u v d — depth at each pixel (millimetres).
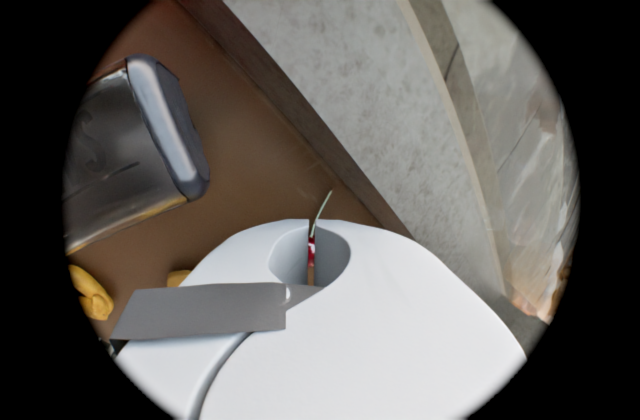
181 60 101
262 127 129
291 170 146
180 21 94
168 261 132
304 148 145
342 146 103
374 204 157
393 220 153
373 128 105
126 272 122
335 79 89
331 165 158
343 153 111
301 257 92
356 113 98
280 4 71
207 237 138
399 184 125
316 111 91
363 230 86
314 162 151
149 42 92
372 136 106
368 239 72
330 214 172
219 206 134
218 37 101
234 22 73
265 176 140
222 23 81
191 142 56
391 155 115
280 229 83
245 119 124
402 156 119
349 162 116
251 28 70
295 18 75
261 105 125
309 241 151
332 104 92
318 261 96
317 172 155
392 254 61
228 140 124
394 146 114
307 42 80
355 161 107
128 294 127
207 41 103
